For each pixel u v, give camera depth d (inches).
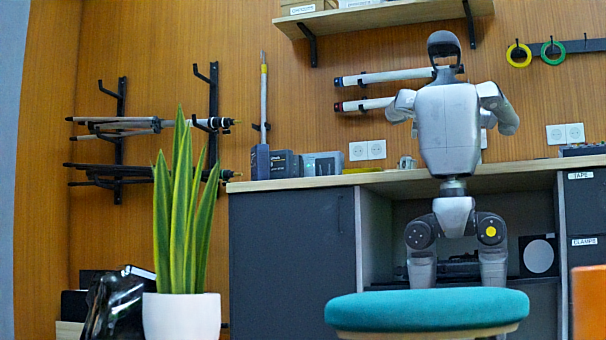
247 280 98.35
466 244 109.13
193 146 132.26
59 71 140.87
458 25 116.86
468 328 34.71
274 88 127.90
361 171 98.34
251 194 100.31
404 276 96.94
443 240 110.64
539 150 108.37
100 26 146.32
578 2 109.29
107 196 137.98
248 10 132.81
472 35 114.42
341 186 96.17
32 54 132.30
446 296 35.43
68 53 144.19
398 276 112.40
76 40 147.18
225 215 127.35
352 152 119.96
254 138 127.73
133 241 133.91
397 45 120.44
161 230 48.39
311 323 93.81
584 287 20.40
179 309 45.81
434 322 34.40
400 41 120.35
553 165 84.46
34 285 127.63
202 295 46.71
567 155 88.83
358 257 93.76
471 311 34.53
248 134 128.32
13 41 111.70
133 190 135.80
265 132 125.95
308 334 93.69
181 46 137.19
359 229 94.36
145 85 138.89
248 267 98.62
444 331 34.71
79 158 142.34
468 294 35.74
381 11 113.85
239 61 131.61
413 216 113.15
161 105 136.58
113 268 134.71
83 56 146.69
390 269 110.74
